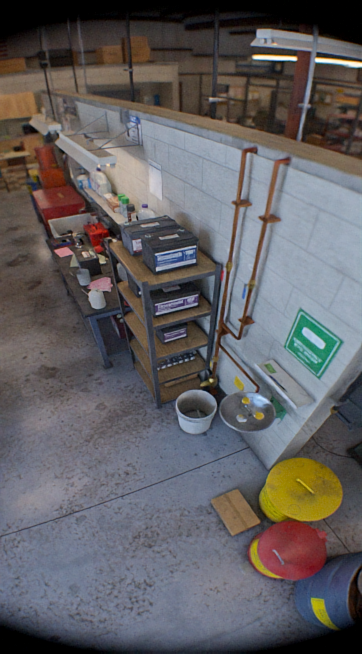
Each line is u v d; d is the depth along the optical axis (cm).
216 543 212.6
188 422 257.9
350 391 144.7
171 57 870.6
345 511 225.8
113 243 214.1
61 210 428.6
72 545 211.2
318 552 169.3
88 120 307.8
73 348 353.6
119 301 255.9
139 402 301.4
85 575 196.5
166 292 205.2
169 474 251.1
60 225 422.5
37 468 254.1
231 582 193.2
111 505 233.1
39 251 513.3
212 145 152.6
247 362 211.8
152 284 180.0
